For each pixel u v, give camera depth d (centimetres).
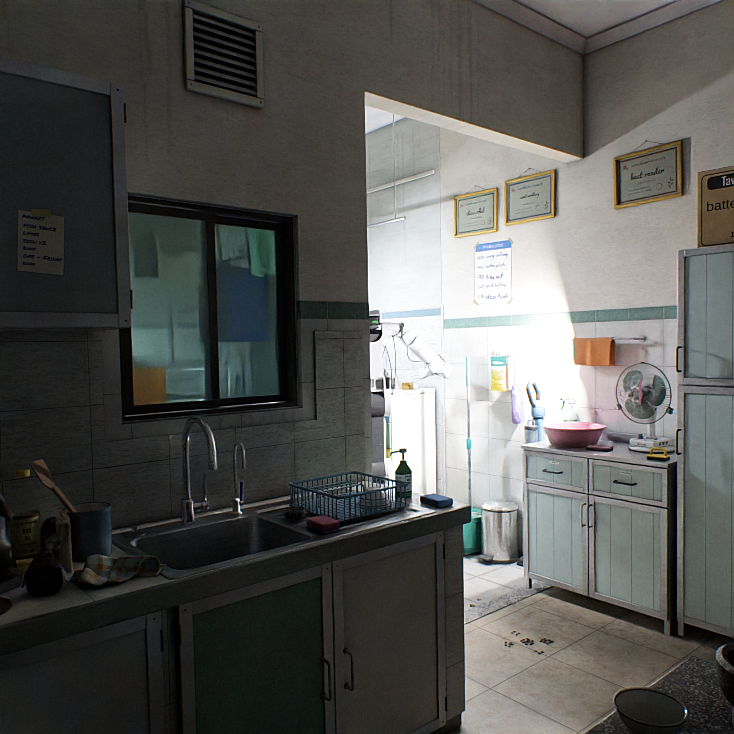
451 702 230.7
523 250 412.7
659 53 341.6
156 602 156.0
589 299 378.8
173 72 218.3
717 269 284.6
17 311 159.1
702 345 290.8
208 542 210.5
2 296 156.9
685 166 333.9
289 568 180.3
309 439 255.8
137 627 155.6
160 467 217.1
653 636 305.2
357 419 271.3
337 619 194.5
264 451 242.8
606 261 369.6
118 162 173.3
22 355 189.7
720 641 298.8
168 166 217.9
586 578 335.7
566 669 276.0
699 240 301.1
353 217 269.2
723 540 287.5
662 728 89.3
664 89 340.4
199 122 224.7
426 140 473.1
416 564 216.2
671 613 306.0
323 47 257.6
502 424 431.1
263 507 230.9
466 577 387.1
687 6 327.0
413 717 216.8
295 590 185.3
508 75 332.0
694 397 294.5
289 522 212.8
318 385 258.1
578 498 337.3
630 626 316.4
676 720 93.8
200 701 167.1
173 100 218.5
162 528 206.2
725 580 287.6
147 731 158.3
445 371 425.4
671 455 320.6
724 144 319.2
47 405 194.3
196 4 220.7
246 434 237.8
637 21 345.0
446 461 471.7
